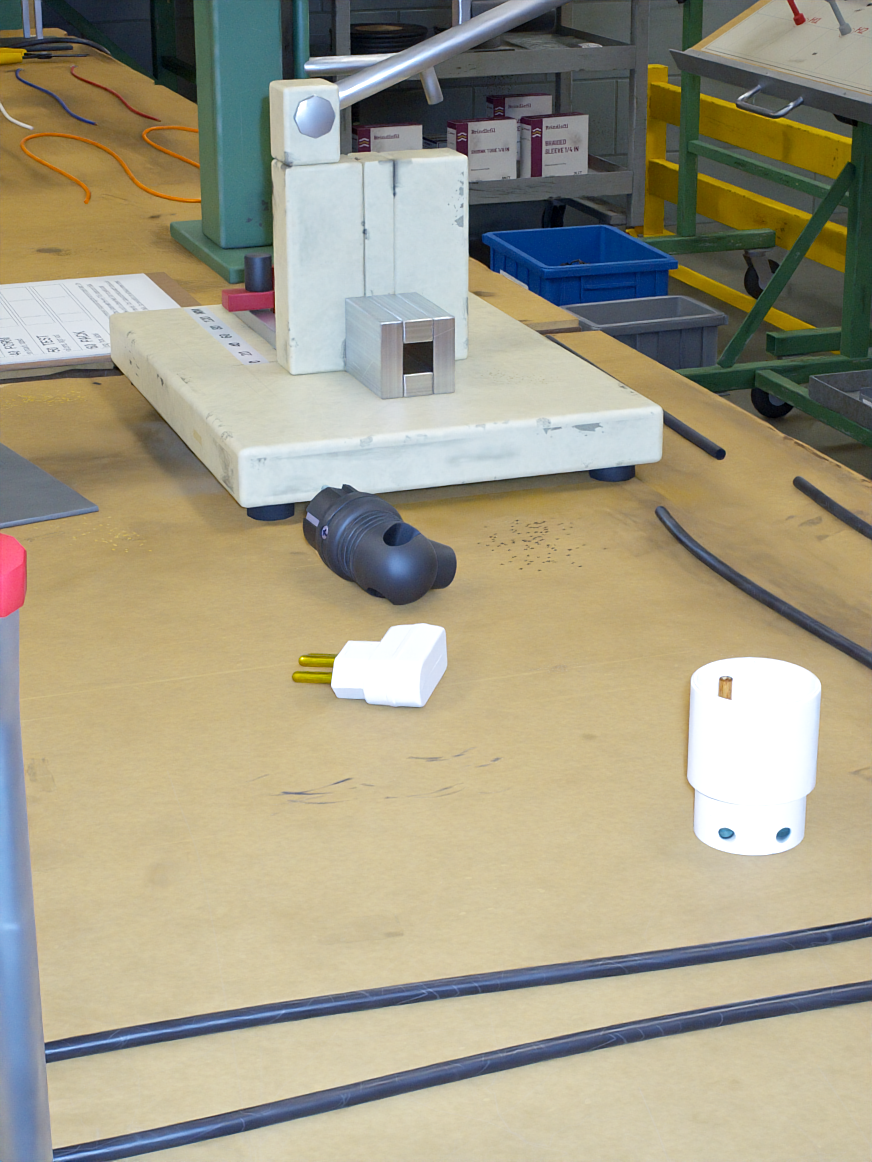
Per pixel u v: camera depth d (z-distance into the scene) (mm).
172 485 1149
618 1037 646
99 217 1818
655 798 803
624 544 1061
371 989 668
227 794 807
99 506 1118
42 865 756
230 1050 647
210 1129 603
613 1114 616
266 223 1640
